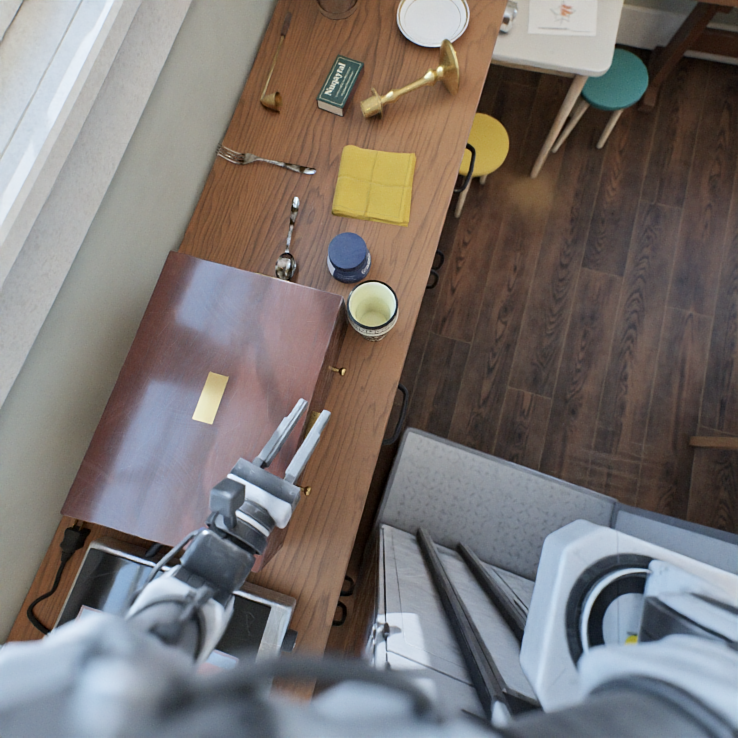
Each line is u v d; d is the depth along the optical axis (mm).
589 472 1450
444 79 732
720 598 326
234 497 335
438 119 763
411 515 1274
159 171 646
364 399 655
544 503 1276
